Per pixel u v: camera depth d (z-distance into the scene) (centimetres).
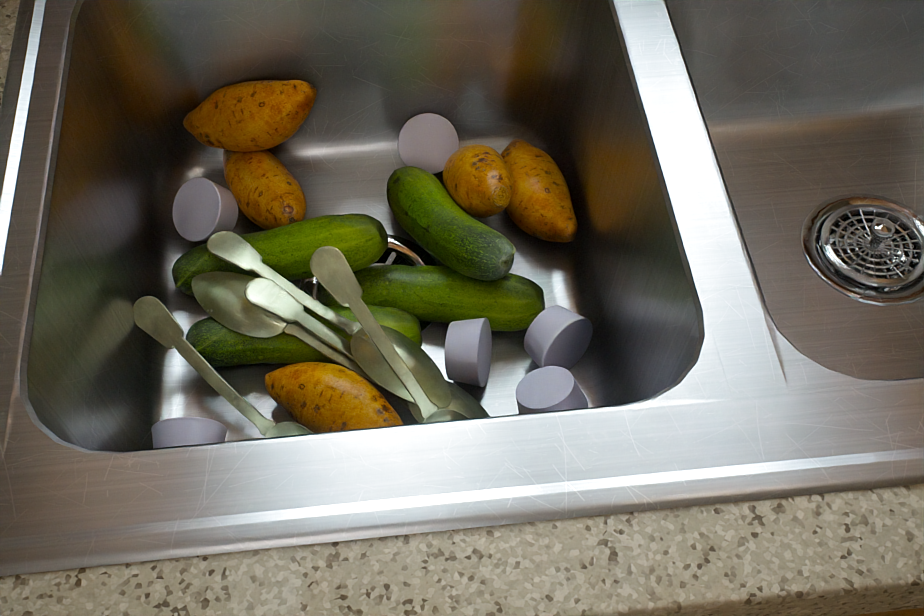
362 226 77.3
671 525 51.9
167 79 83.3
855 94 92.8
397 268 79.8
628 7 73.3
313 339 75.8
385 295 79.0
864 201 88.6
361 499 52.4
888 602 51.9
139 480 52.9
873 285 83.4
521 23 83.1
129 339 75.4
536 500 52.2
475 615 49.4
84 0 73.8
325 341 75.4
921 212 88.1
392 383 73.3
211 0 78.7
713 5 84.0
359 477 53.0
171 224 86.5
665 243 64.0
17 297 59.2
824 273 84.3
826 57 89.4
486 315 78.0
